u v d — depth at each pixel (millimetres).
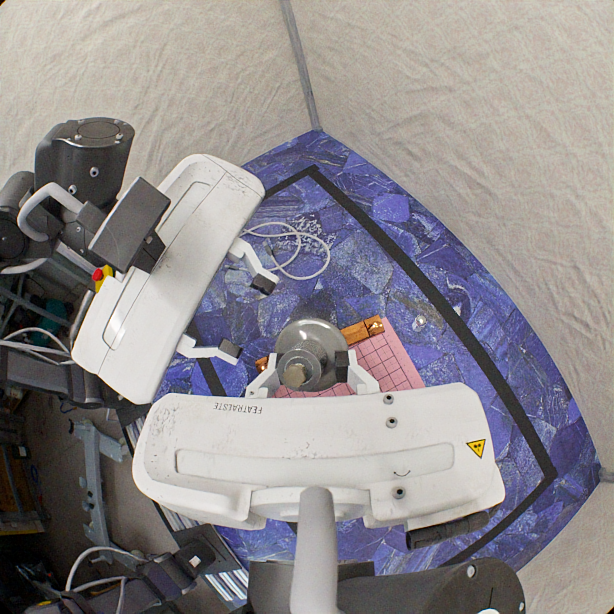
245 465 112
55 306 1496
